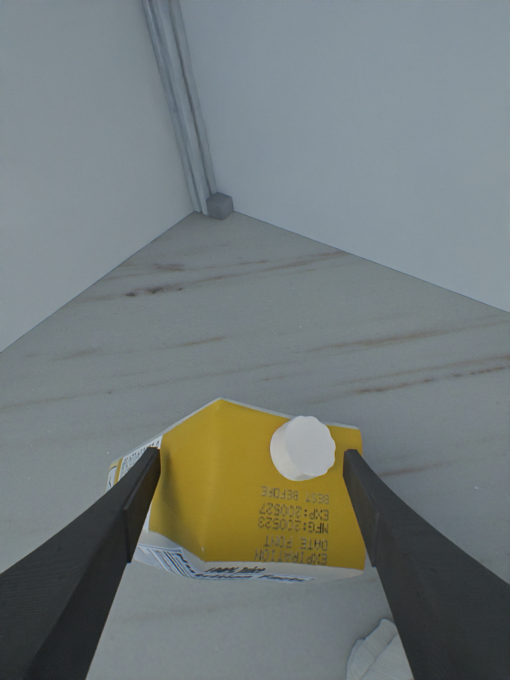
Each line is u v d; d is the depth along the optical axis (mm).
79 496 523
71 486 533
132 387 622
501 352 573
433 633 79
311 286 707
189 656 401
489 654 69
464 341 593
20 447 581
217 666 393
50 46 571
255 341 646
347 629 398
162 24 638
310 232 779
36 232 669
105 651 412
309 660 386
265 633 405
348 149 617
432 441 506
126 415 591
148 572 455
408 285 678
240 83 666
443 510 454
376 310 653
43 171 637
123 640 416
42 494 531
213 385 604
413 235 638
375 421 534
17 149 596
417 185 582
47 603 80
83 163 679
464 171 528
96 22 601
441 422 520
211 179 850
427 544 99
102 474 538
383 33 487
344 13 500
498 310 620
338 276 714
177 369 632
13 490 540
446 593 83
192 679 388
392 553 104
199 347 654
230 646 402
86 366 661
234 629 410
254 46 607
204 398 592
